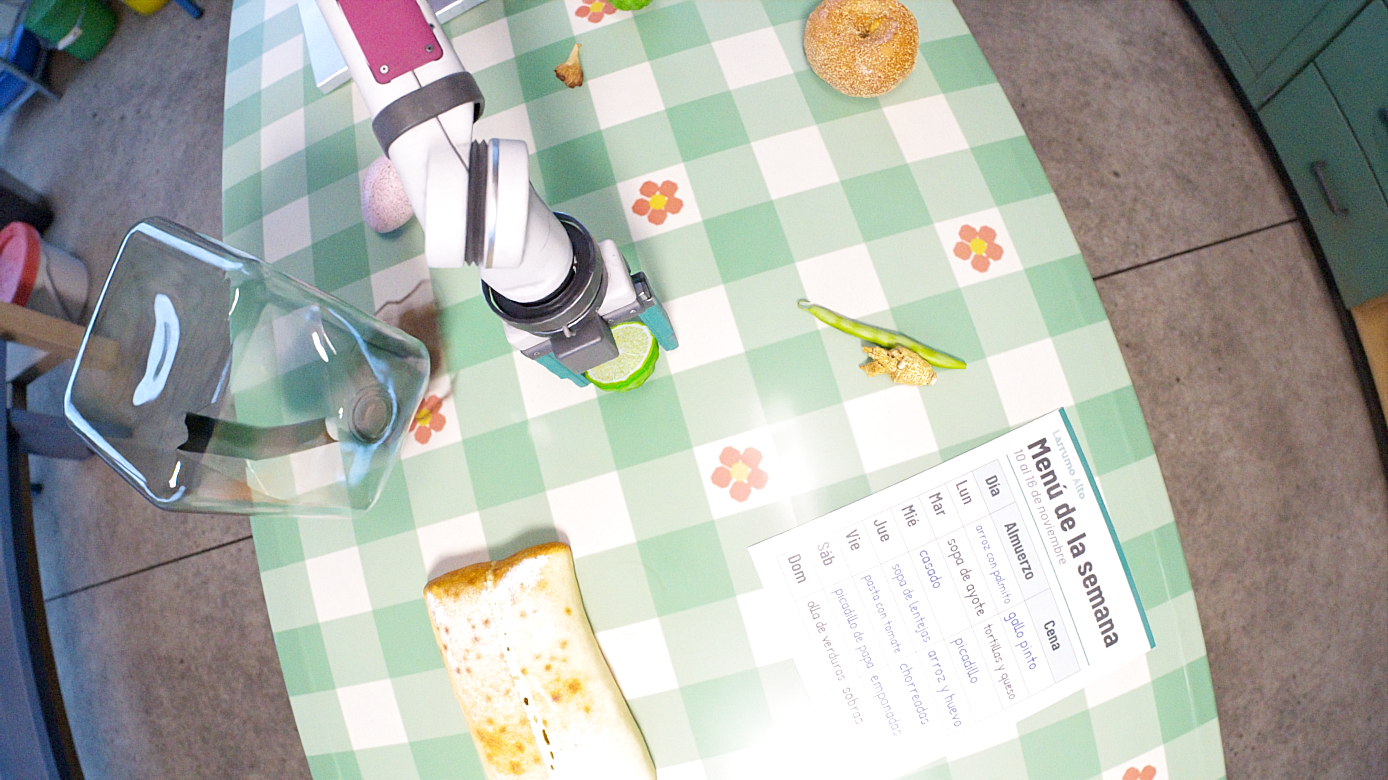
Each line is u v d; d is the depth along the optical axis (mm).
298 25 654
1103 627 468
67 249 1596
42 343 1232
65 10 1495
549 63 598
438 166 260
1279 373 1166
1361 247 971
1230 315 1198
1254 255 1209
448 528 539
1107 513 481
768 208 550
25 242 1293
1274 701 1062
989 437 503
